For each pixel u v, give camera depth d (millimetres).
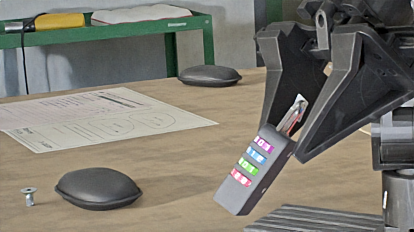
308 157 616
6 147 1581
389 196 966
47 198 1295
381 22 634
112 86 2043
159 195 1278
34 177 1398
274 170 622
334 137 619
